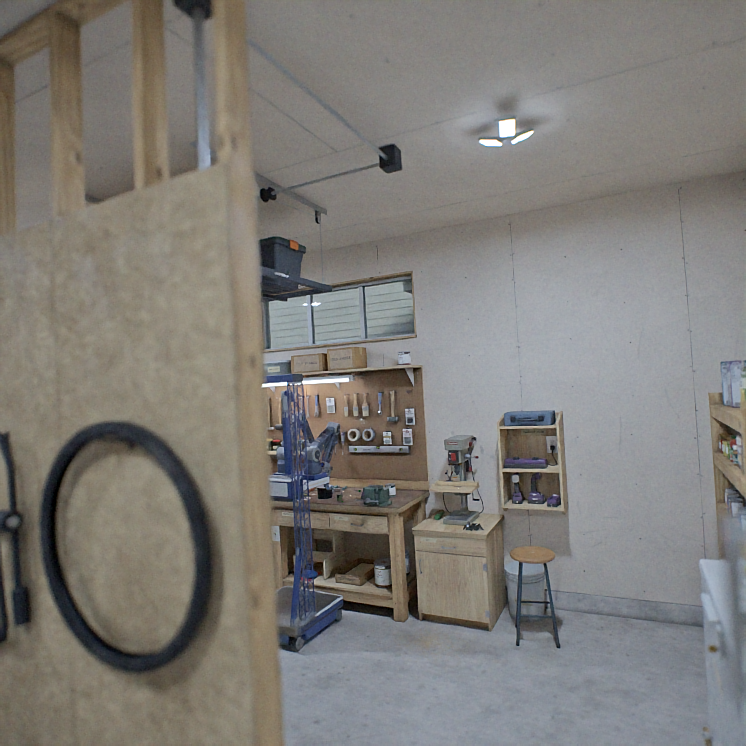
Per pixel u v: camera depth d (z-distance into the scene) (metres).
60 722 1.648
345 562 4.851
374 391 4.771
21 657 1.743
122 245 1.508
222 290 1.336
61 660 1.642
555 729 2.656
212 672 1.352
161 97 1.561
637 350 3.834
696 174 3.559
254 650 1.311
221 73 1.358
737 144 3.098
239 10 1.417
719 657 1.815
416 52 2.088
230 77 1.367
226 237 1.331
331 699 3.040
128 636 1.498
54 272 1.654
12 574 1.763
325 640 3.773
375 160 3.087
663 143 3.044
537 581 3.879
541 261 4.143
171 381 1.417
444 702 2.949
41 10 1.722
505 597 4.193
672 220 3.731
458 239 4.449
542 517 4.136
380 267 4.780
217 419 1.343
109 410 1.532
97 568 1.559
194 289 1.380
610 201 3.916
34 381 1.702
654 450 3.783
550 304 4.112
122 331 1.507
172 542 1.416
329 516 4.266
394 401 4.681
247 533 1.318
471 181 3.496
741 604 0.568
